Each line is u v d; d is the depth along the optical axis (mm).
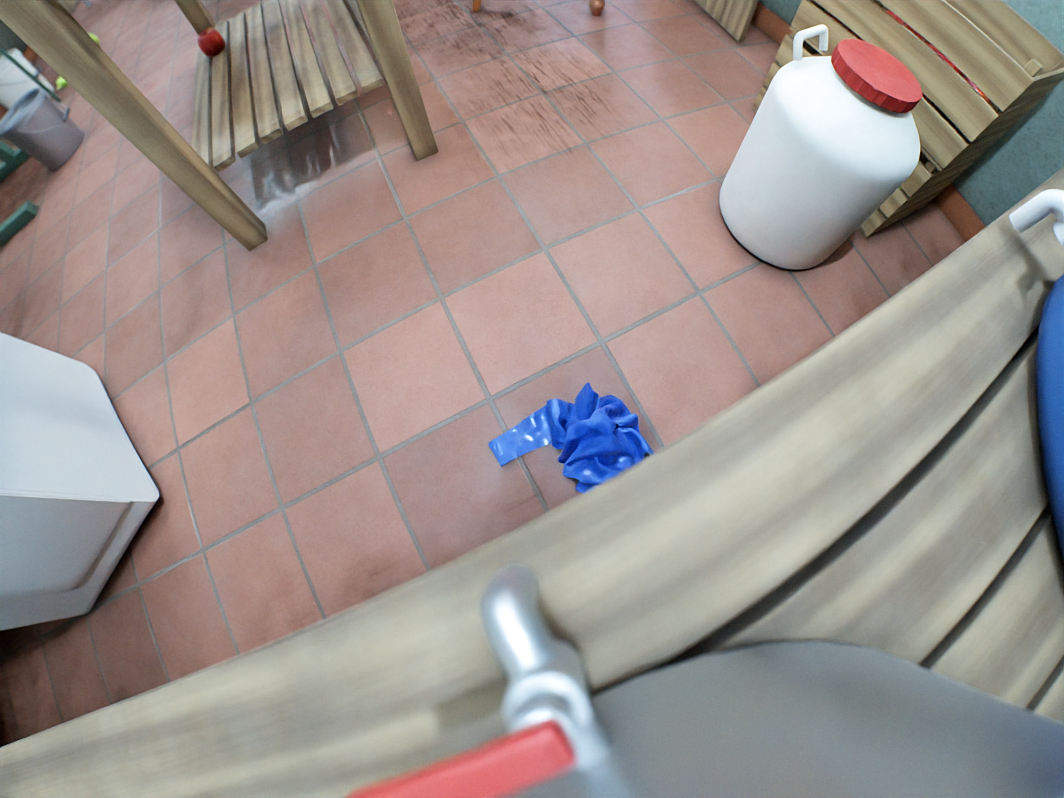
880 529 204
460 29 1101
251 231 813
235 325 803
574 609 196
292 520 690
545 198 885
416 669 185
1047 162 592
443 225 866
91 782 143
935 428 221
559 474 723
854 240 873
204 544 668
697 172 915
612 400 725
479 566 202
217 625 623
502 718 179
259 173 931
